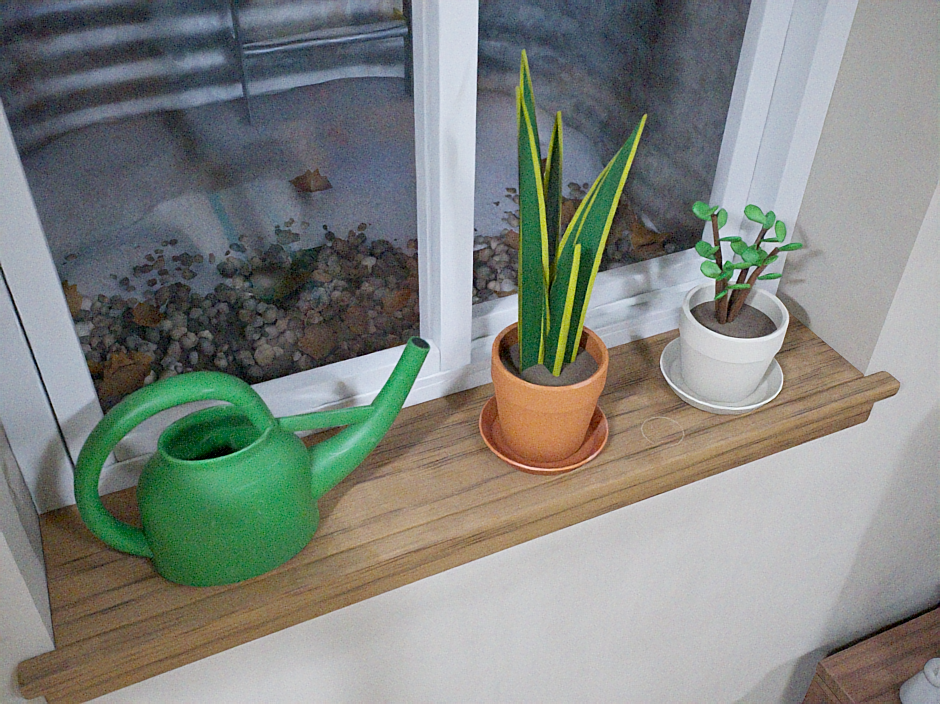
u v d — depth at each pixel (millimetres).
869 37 935
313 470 830
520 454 935
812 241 1080
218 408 801
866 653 1410
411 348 807
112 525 780
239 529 782
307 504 831
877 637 1432
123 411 719
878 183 970
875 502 1262
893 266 980
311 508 841
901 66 909
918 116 905
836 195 1028
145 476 773
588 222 817
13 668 769
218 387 737
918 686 1306
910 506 1316
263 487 776
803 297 1118
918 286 996
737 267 914
